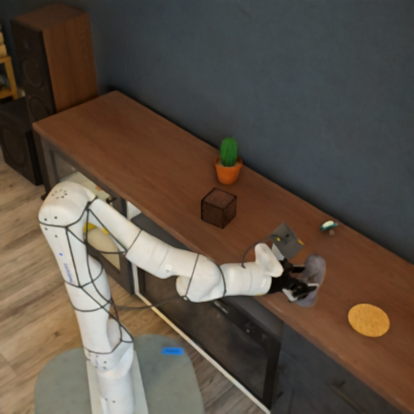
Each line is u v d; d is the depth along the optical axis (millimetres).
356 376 1321
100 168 1932
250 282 1239
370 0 1455
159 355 1719
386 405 1308
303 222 1710
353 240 1647
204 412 1572
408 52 1438
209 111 2159
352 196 1794
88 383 1645
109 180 1879
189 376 1662
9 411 1901
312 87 1725
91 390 1615
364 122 1635
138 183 1865
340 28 1559
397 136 1571
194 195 1814
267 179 1880
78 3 2537
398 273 1544
